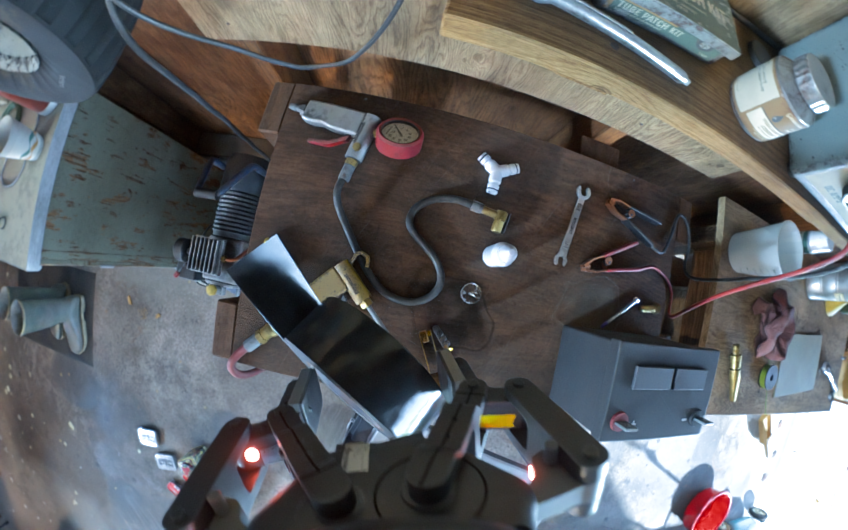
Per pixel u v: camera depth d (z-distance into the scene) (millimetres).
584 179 507
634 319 534
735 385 545
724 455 1635
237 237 784
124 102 575
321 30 336
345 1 283
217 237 778
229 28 320
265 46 399
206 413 1138
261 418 1182
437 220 471
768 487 1802
